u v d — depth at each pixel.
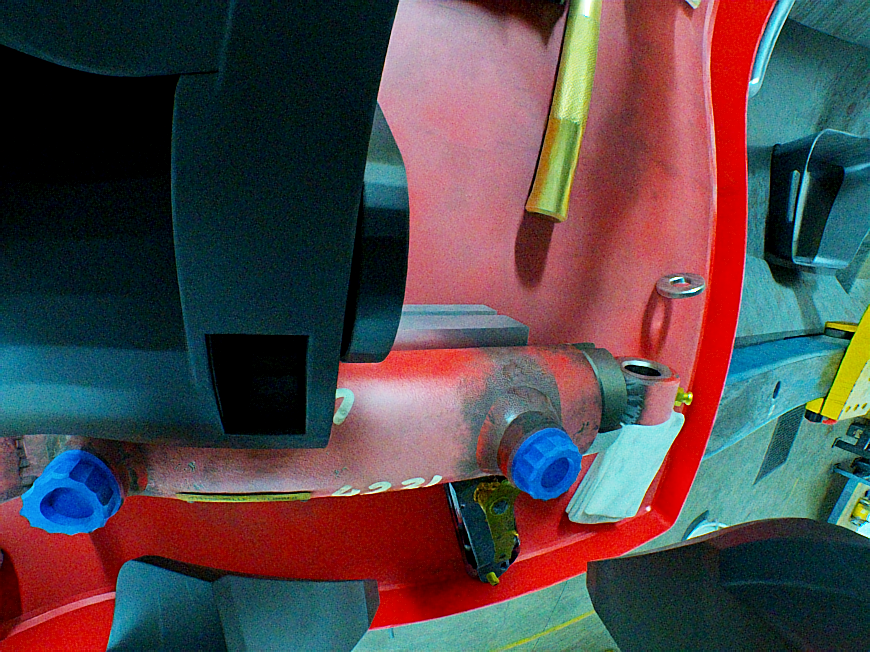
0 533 0.158
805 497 3.737
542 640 2.113
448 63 0.181
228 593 0.060
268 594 0.071
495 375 0.142
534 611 1.929
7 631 0.170
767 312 0.503
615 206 0.232
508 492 0.212
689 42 0.225
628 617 0.073
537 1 0.184
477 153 0.197
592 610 2.201
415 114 0.183
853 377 0.482
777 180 0.516
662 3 0.209
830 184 0.601
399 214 0.051
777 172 0.514
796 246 0.604
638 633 0.067
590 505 0.261
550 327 0.236
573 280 0.233
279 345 0.085
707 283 0.278
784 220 0.512
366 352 0.058
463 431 0.131
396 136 0.183
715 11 0.222
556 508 0.279
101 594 0.181
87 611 0.174
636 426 0.259
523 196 0.211
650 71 0.219
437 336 0.162
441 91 0.184
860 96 0.563
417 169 0.190
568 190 0.194
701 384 0.285
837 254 0.621
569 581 1.942
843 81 0.536
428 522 0.243
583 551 0.281
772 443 2.710
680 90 0.231
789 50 0.474
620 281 0.246
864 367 0.474
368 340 0.056
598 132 0.216
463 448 0.132
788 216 0.487
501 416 0.133
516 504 0.263
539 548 0.285
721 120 0.235
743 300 0.476
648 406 0.170
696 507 2.309
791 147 0.488
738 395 0.350
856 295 0.726
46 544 0.166
